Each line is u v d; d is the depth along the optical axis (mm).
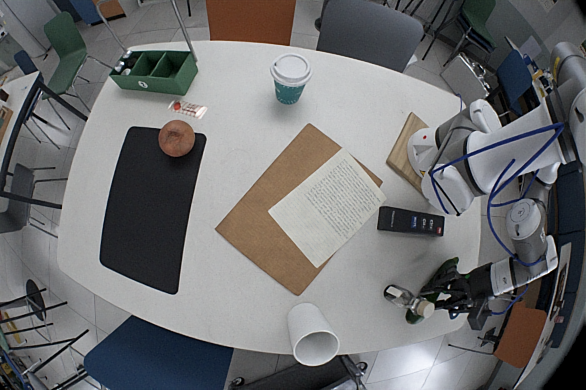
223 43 505
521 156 110
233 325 329
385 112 457
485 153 162
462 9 1044
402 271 360
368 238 380
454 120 279
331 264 366
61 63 907
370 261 367
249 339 321
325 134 436
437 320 319
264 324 332
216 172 409
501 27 952
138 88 449
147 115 442
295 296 349
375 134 440
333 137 435
